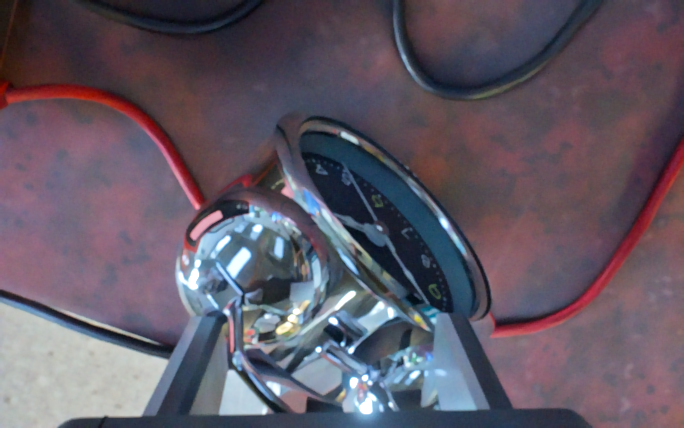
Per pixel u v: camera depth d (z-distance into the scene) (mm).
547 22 272
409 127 286
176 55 273
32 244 300
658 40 275
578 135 288
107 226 298
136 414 1361
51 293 309
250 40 272
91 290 309
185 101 280
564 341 323
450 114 284
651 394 334
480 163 292
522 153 291
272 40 272
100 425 104
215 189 293
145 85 277
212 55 274
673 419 340
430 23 271
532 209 299
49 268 305
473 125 286
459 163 291
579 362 327
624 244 302
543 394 333
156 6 267
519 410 109
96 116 281
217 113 282
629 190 297
